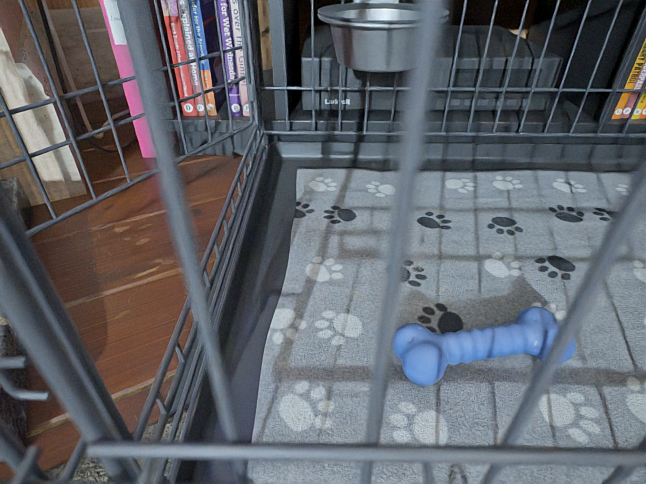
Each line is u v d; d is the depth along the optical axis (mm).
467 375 344
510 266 459
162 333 409
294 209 560
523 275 447
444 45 729
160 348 394
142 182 660
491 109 706
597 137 709
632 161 679
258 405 321
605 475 280
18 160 365
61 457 311
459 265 460
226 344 368
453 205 563
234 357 363
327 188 598
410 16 532
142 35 58
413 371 317
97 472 296
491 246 489
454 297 420
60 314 164
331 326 387
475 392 331
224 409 111
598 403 323
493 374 345
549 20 839
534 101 697
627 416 314
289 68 708
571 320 90
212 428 309
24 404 335
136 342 400
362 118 695
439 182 614
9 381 163
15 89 521
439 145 674
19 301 89
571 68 761
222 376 104
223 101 753
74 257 506
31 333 93
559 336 93
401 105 701
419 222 530
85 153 747
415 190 72
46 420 336
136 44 58
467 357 336
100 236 541
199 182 660
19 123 542
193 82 672
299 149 681
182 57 649
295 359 356
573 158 680
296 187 601
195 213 586
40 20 869
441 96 692
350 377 342
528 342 344
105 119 886
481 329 349
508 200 574
